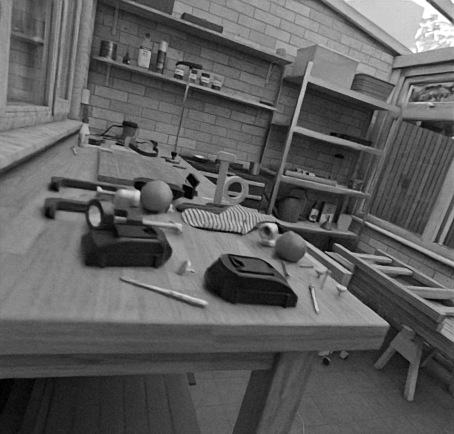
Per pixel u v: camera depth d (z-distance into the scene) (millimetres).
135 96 2323
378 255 2377
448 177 2304
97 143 1519
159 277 424
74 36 1764
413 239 2501
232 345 373
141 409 851
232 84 2506
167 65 2322
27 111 1097
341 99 2814
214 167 2257
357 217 3070
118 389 895
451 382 1799
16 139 806
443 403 1699
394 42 2751
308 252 739
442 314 1500
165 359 437
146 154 1620
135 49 2228
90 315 313
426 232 2407
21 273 354
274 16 2440
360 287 2037
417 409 1606
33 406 787
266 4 2395
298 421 1361
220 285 409
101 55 2069
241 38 2418
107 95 2265
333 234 2800
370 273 1919
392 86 2586
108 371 415
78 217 564
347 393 1601
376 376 1790
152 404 875
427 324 1567
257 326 375
